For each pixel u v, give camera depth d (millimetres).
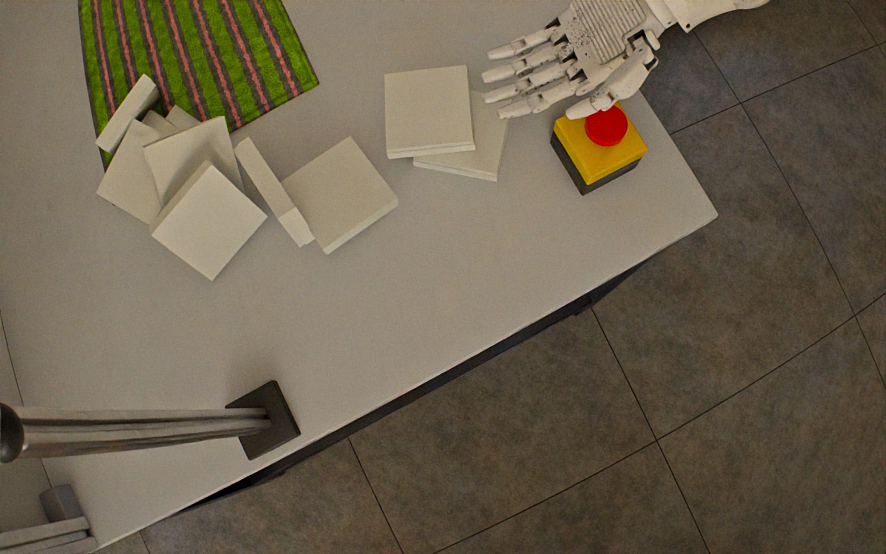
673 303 1295
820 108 1397
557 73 521
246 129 613
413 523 1202
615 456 1231
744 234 1327
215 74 623
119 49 633
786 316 1290
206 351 567
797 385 1259
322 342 570
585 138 554
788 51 1429
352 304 577
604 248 589
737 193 1347
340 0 646
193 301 576
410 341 570
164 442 354
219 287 579
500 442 1237
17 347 563
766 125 1383
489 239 590
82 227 592
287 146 609
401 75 585
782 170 1360
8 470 464
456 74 582
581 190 590
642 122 616
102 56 632
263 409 540
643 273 1308
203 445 548
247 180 602
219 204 540
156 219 514
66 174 605
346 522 1200
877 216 1341
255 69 623
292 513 1202
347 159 583
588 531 1200
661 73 1406
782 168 1361
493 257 587
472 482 1220
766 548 1187
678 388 1259
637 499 1213
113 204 593
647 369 1267
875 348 1275
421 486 1217
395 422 1243
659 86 1399
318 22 640
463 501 1212
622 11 475
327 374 564
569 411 1250
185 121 588
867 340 1279
